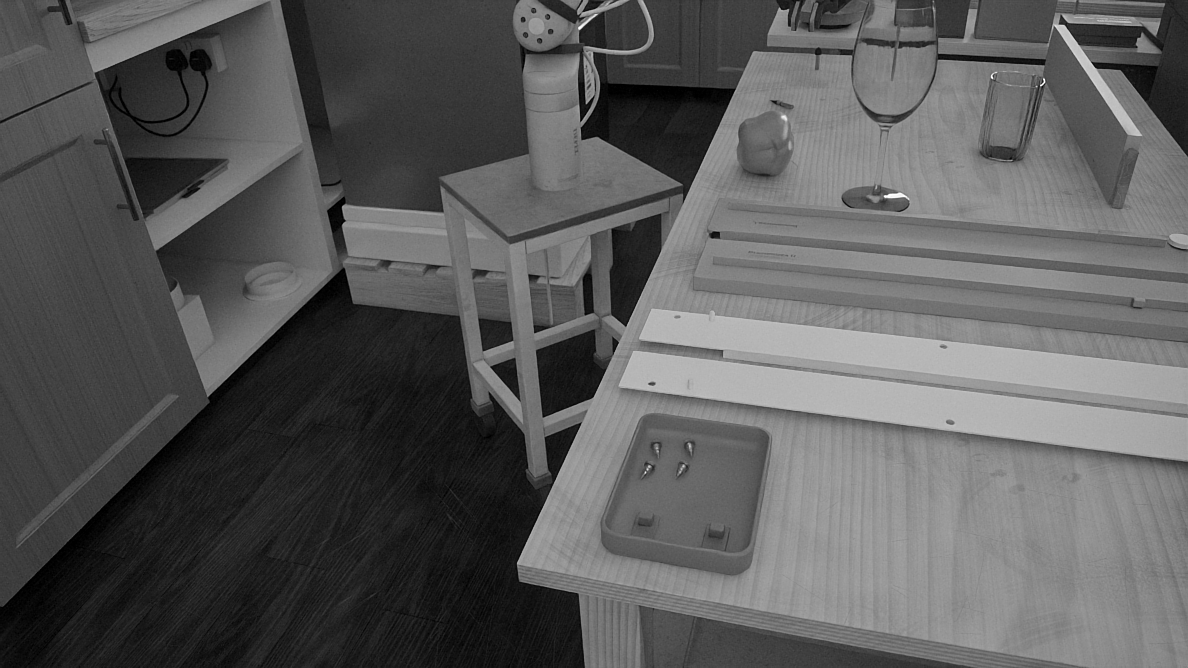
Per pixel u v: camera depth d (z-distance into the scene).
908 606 0.519
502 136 2.041
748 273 0.838
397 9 1.937
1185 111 1.244
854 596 0.528
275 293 2.246
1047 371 0.693
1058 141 1.135
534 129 1.444
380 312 2.353
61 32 1.412
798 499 0.601
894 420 0.651
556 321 2.235
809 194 1.022
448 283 2.265
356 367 2.136
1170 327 0.731
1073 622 0.502
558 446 1.852
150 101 2.217
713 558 0.538
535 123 1.435
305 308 2.390
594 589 0.556
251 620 1.493
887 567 0.546
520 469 1.796
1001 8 1.458
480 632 1.455
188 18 1.721
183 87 2.096
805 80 1.391
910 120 1.220
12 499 1.437
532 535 0.584
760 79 1.406
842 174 1.068
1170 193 0.989
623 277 2.453
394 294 2.337
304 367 2.146
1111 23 1.425
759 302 0.822
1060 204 0.974
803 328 0.763
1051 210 0.962
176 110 2.210
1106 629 0.496
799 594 0.532
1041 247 0.857
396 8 1.936
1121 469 0.608
